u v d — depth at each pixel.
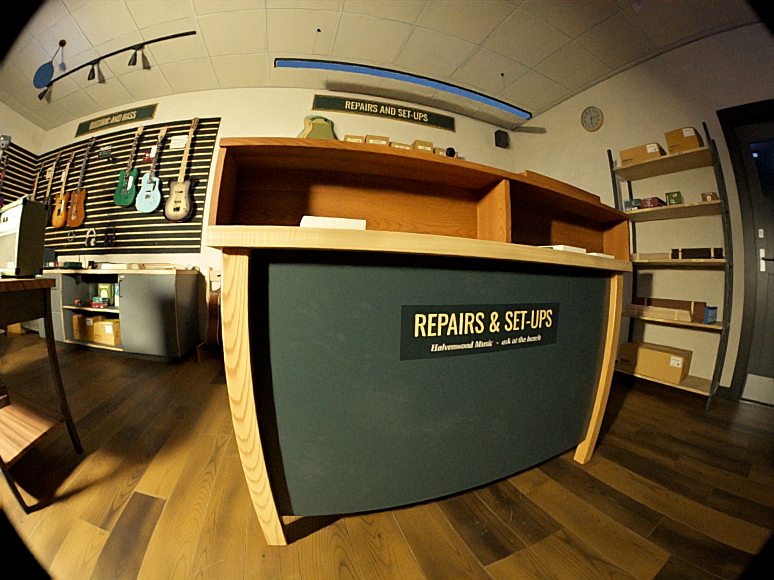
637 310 1.679
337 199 0.695
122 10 0.653
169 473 0.718
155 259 2.304
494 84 2.516
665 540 0.323
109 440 0.721
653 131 1.558
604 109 2.025
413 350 0.678
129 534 0.334
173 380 1.610
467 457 0.746
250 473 0.539
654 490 0.582
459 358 0.717
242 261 0.533
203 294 2.497
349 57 2.197
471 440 0.745
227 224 0.582
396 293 0.660
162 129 2.110
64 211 1.674
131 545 0.298
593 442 0.925
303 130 2.723
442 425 0.713
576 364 0.869
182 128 2.271
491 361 0.748
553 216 0.913
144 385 1.398
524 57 1.961
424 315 0.683
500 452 0.785
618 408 1.362
